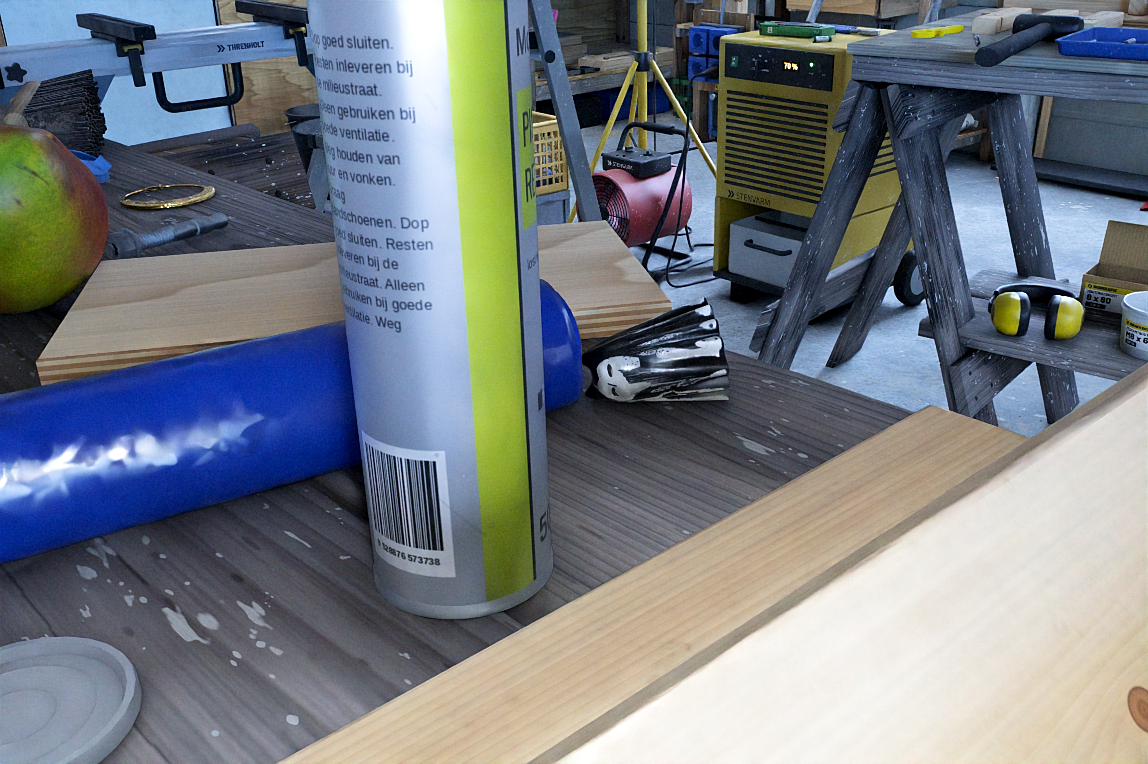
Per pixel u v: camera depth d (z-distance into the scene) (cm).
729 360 57.2
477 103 31.3
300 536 42.8
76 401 41.7
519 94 32.4
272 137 134.4
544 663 29.5
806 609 22.9
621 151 352.4
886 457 39.3
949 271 212.8
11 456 40.0
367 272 33.3
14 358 60.2
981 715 23.8
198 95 485.1
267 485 45.0
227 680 35.1
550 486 45.8
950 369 209.8
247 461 43.9
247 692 34.5
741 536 34.9
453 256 32.6
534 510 37.8
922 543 25.2
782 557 33.7
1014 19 211.2
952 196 423.8
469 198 32.1
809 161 288.8
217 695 34.4
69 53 250.5
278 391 44.5
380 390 34.9
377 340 34.1
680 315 51.5
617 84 560.3
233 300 62.4
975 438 40.4
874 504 36.4
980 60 174.3
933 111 206.6
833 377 274.2
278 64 500.6
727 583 32.6
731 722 20.8
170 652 36.5
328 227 81.9
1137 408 31.6
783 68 285.9
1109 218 391.6
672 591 32.3
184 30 275.3
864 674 22.8
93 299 63.2
